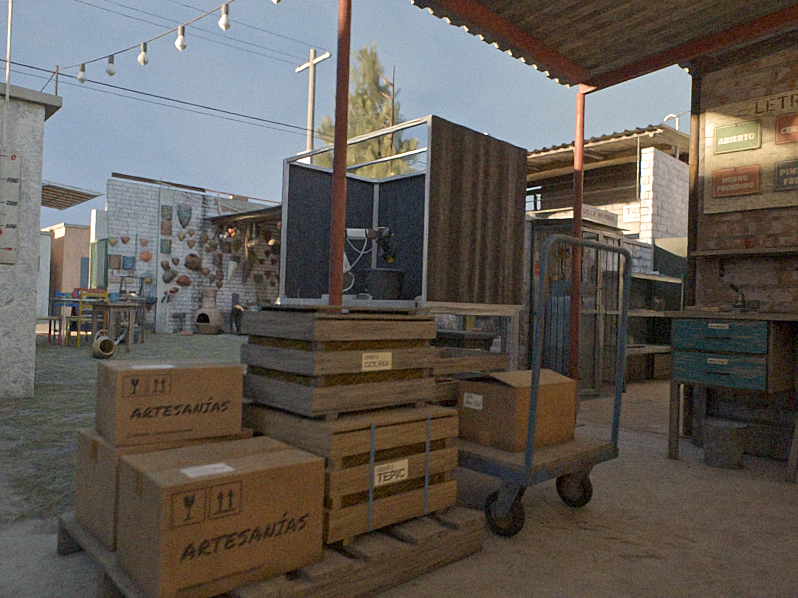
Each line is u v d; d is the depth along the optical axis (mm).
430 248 3268
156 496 1223
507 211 3765
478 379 2202
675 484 2595
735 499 2407
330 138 19726
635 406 4777
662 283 6816
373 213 5001
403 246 4774
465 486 2468
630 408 4667
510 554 1792
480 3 3167
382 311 1999
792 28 3421
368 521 1611
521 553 1802
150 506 1248
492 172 3660
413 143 19086
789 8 3045
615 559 1780
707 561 1787
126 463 1380
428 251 3261
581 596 1540
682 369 3011
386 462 1655
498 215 3708
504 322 5277
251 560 1328
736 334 2833
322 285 4648
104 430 1588
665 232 7139
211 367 1639
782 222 3129
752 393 3206
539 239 5242
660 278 6126
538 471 1836
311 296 4588
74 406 3916
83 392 4609
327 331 1624
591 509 2228
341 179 2510
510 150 3782
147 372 1535
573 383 2196
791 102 3099
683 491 2495
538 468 1838
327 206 4676
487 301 3643
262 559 1347
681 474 2763
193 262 13497
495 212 3692
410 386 1860
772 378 2749
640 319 6686
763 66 3218
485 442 2068
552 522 2077
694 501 2364
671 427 3059
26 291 4181
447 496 1830
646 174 6929
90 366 6333
